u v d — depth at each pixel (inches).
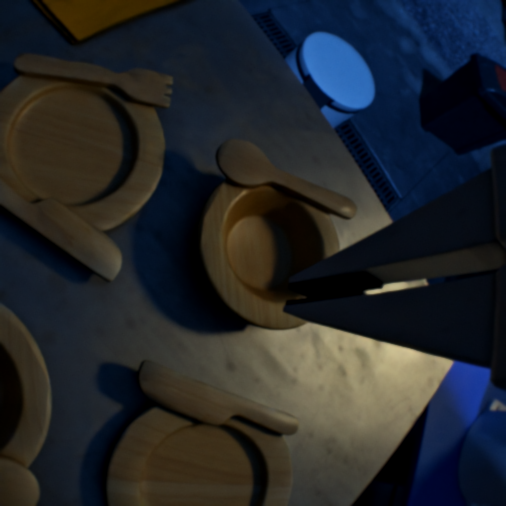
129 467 9.27
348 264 4.99
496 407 22.71
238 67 14.44
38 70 10.22
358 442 13.12
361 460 13.01
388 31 84.13
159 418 9.97
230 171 11.53
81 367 9.83
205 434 10.68
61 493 8.68
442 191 77.33
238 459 10.92
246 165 11.82
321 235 12.80
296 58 43.99
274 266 12.88
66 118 10.90
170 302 11.36
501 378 2.87
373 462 13.22
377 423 13.67
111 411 9.90
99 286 10.55
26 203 9.42
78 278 10.34
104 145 11.29
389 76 78.67
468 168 85.03
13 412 8.00
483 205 3.71
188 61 13.50
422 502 18.35
